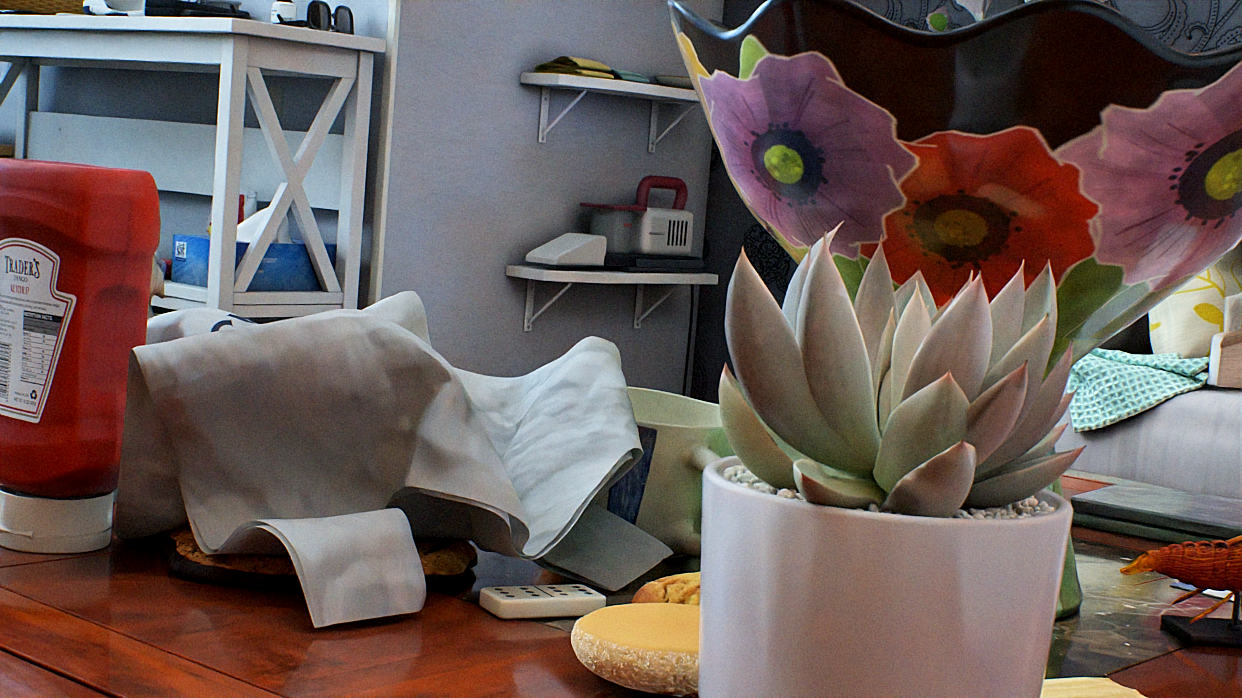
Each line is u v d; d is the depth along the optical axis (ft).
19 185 2.494
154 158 10.533
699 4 11.277
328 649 2.170
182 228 10.625
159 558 2.561
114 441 2.504
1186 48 9.515
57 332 2.474
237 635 2.199
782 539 1.655
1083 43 2.218
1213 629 2.597
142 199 2.492
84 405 2.477
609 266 10.596
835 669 1.643
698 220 11.544
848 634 1.635
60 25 9.527
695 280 10.876
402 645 2.214
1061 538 1.703
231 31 8.610
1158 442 6.151
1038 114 2.273
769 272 11.282
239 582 2.429
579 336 10.812
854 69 2.328
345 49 9.267
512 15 10.044
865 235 2.465
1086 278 2.440
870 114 2.343
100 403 2.489
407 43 9.482
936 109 2.302
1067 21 2.204
